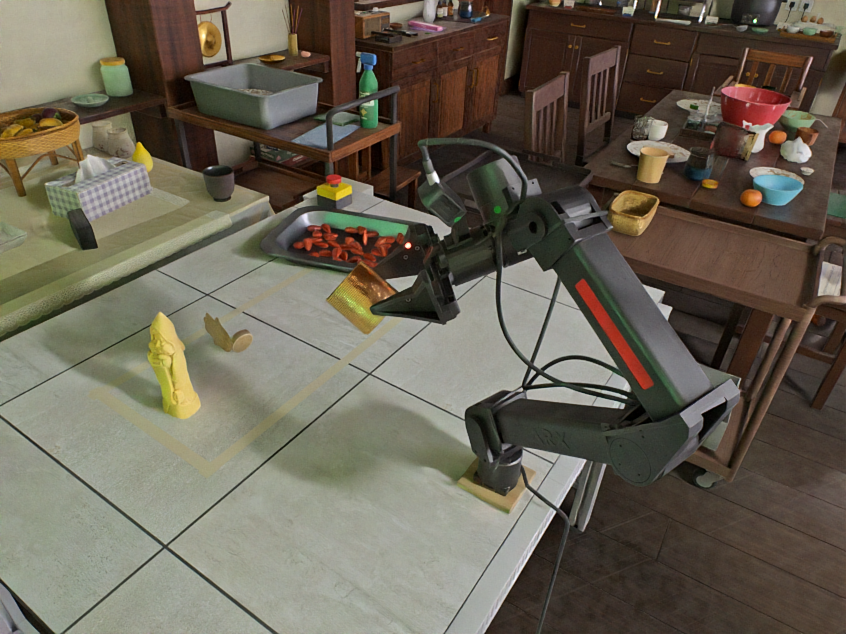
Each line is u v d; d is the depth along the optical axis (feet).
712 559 5.770
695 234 6.218
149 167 6.575
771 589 5.541
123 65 7.899
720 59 15.505
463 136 15.650
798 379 8.062
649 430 1.886
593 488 5.539
